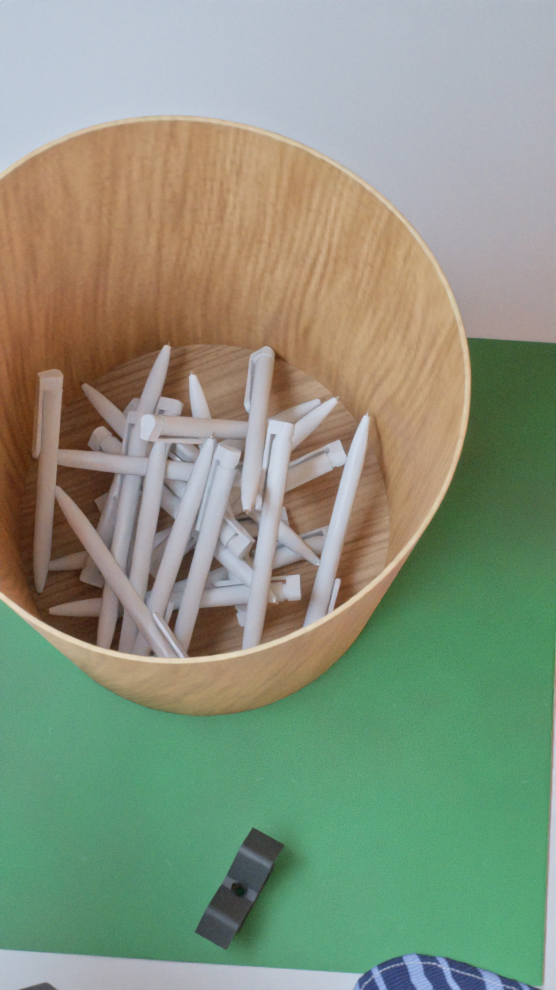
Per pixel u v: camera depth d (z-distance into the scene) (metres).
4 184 1.134
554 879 1.367
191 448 1.384
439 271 1.120
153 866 1.367
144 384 1.413
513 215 1.455
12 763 1.380
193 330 1.397
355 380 1.358
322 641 1.164
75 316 1.318
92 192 1.196
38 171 1.147
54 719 1.385
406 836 1.370
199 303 1.359
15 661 1.393
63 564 1.380
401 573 1.404
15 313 1.253
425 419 1.232
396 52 1.479
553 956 1.357
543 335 1.438
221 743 1.382
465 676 1.390
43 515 1.351
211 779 1.377
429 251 1.124
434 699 1.387
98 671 1.233
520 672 1.391
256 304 1.349
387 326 1.247
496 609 1.399
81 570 1.388
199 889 1.364
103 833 1.371
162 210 1.237
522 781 1.377
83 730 1.384
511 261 1.449
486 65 1.477
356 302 1.265
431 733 1.383
